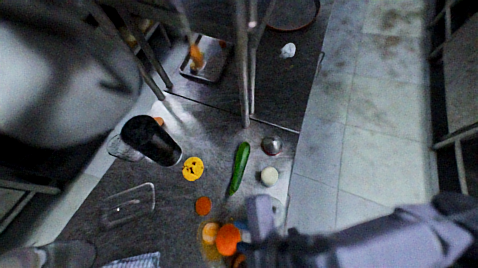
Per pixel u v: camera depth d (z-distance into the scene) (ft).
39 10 0.711
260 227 1.115
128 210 2.048
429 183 4.701
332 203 4.570
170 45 7.176
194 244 1.872
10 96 0.260
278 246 1.020
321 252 0.816
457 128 4.467
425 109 5.533
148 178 2.189
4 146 4.862
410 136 5.217
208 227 1.867
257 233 1.136
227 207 1.996
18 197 4.356
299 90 2.629
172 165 2.215
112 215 2.038
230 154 2.261
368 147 5.139
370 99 5.785
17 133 0.757
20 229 4.770
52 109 0.707
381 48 6.607
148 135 2.048
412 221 1.034
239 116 2.498
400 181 4.739
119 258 1.876
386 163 4.936
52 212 4.882
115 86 0.741
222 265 1.786
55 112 0.715
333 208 4.523
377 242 0.902
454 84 4.956
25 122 0.714
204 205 1.957
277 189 2.048
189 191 2.094
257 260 1.050
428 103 5.607
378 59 6.418
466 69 4.797
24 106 0.677
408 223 1.028
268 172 1.928
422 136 5.202
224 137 2.370
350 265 0.856
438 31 6.713
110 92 0.798
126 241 1.931
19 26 0.583
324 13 3.265
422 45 6.518
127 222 1.986
